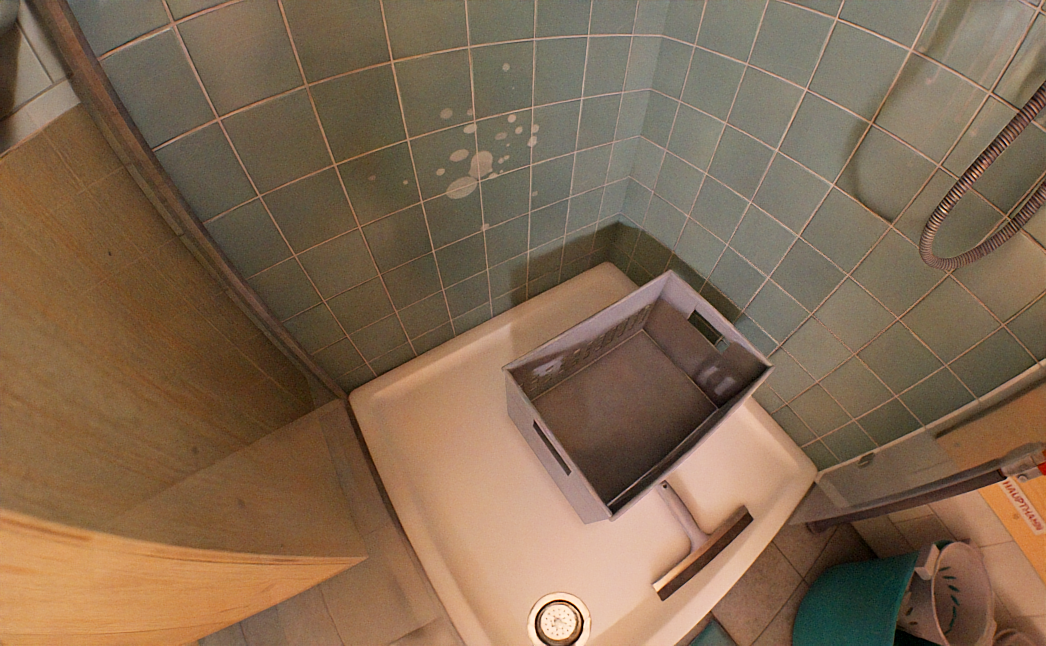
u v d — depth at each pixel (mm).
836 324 464
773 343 597
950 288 287
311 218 411
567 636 472
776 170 451
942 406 332
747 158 484
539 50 412
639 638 444
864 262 387
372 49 309
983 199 218
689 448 450
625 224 828
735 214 556
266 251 401
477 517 580
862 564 418
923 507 383
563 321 841
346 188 413
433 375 750
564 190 655
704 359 672
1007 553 239
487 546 550
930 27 186
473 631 451
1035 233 175
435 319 715
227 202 328
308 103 312
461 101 414
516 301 843
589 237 823
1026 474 180
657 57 520
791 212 461
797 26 312
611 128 597
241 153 304
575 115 532
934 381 337
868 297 400
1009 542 238
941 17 171
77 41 129
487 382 743
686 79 500
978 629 206
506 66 408
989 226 221
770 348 608
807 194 425
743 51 394
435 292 657
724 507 573
